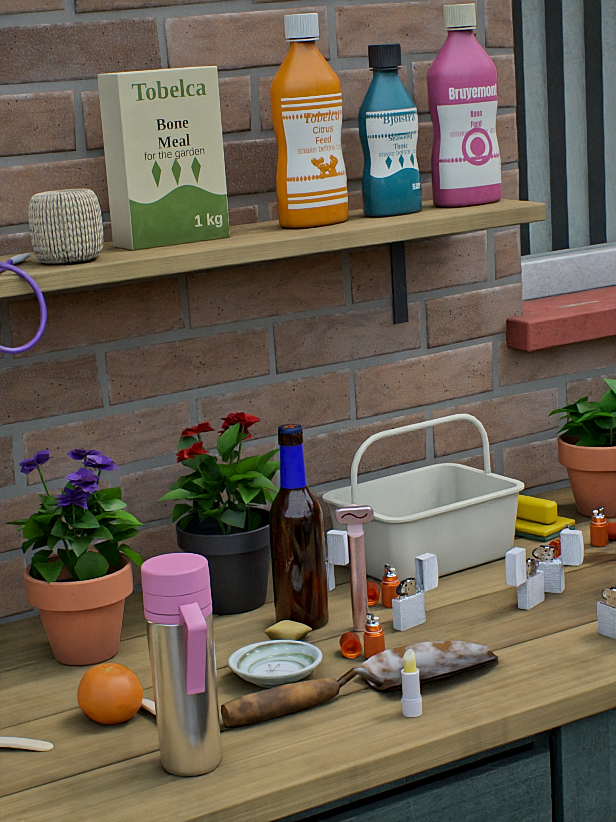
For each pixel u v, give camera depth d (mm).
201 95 1790
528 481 2254
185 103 1782
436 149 1978
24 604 1902
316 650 1678
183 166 1793
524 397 2227
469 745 1531
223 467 1818
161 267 1731
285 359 2025
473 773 1577
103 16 1836
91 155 1856
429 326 2127
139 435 1943
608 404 2098
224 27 1909
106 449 1924
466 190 1978
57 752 1532
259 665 1686
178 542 1866
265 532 1847
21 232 1829
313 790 1448
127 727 1577
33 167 1821
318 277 2030
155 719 1591
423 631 1774
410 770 1500
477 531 1954
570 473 2131
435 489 2091
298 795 1441
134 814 1399
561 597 1849
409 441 2141
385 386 2107
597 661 1661
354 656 1713
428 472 2083
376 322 2084
